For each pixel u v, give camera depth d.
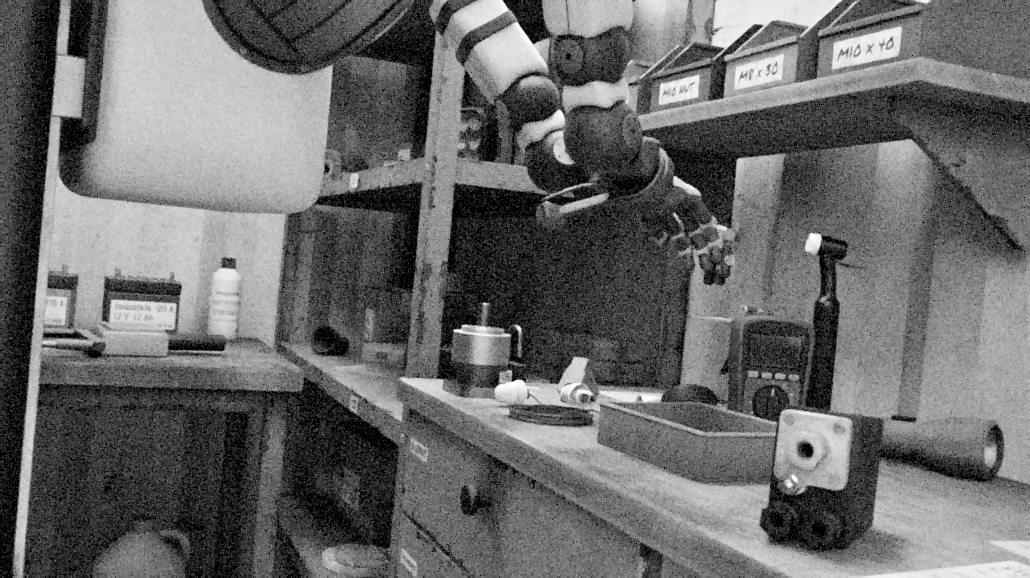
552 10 0.836
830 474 0.616
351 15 0.587
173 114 0.652
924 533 0.685
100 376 1.690
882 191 1.183
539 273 2.002
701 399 1.014
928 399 1.050
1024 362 0.968
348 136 2.480
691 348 1.484
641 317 1.681
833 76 0.896
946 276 1.041
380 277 2.500
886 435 0.966
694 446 0.800
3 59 0.634
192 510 2.358
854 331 1.203
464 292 1.985
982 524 0.730
